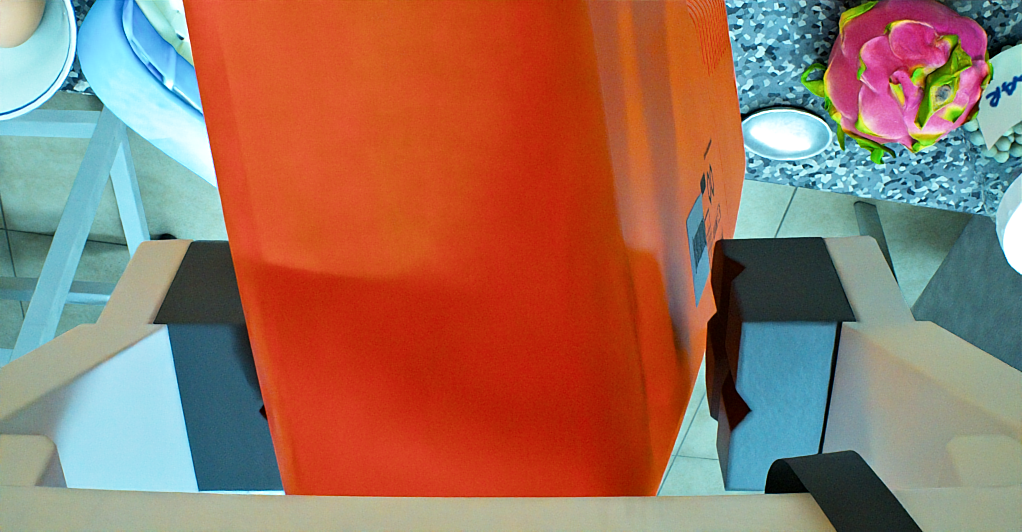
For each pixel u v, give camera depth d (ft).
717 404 0.382
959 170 2.251
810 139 2.202
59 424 0.303
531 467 0.300
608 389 0.294
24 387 0.299
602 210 0.287
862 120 1.875
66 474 0.308
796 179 2.288
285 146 0.293
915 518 0.215
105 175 5.127
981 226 4.606
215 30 0.290
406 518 0.220
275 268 0.302
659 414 0.324
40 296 4.587
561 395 0.294
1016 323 4.203
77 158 6.026
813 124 2.177
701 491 7.999
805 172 2.274
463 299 0.292
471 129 0.281
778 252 0.359
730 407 0.353
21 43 1.975
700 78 0.525
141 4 1.643
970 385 0.293
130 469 0.330
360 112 0.285
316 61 0.285
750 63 2.096
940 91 1.690
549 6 0.273
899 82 1.761
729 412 0.352
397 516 0.221
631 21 0.345
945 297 4.799
